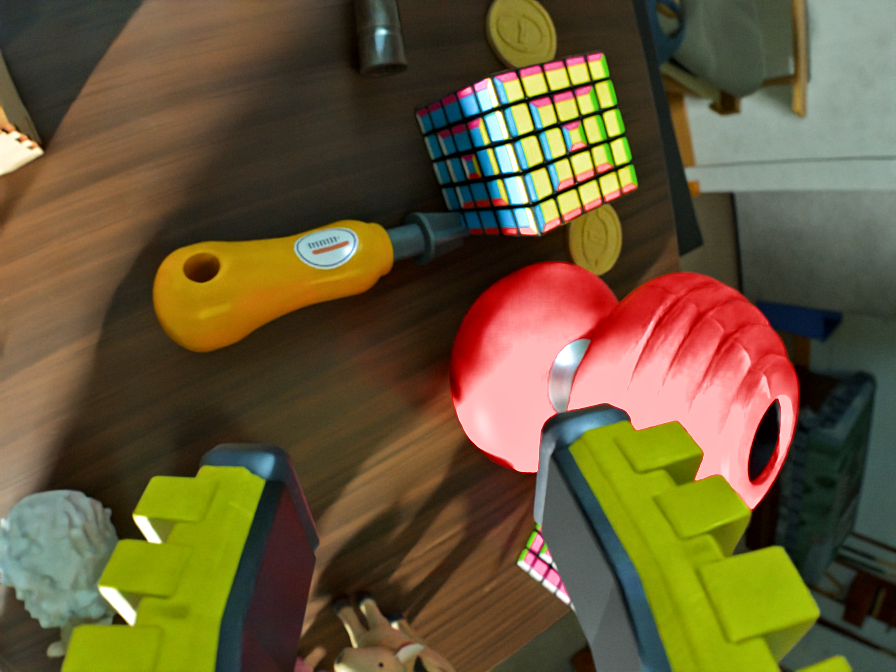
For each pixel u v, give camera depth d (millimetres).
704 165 1552
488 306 208
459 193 223
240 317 164
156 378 182
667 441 63
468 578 283
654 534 52
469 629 292
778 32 1148
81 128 152
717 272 1862
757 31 936
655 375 138
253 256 168
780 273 1741
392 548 253
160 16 159
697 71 907
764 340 143
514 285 210
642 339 144
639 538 52
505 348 201
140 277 174
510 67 243
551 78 182
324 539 231
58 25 139
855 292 1498
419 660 206
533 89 178
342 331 221
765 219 1714
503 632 308
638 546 51
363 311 225
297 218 203
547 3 249
